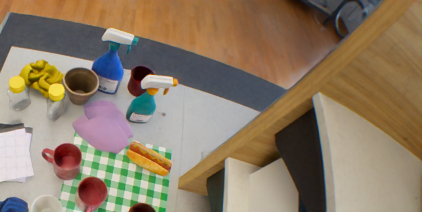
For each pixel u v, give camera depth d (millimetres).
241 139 534
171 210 841
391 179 268
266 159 542
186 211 840
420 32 123
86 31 2168
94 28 2181
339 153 278
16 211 828
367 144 285
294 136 389
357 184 264
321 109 303
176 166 885
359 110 294
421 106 200
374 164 275
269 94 2040
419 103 199
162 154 896
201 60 2113
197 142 913
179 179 866
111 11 2261
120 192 857
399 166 276
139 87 904
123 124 910
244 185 565
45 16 2224
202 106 959
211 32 2237
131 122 931
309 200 329
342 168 271
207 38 2207
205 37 2210
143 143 907
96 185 822
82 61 1006
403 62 175
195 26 2249
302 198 347
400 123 257
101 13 2248
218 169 659
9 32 2157
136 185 864
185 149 904
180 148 905
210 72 2077
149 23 2229
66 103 949
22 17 2214
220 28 2265
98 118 893
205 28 2249
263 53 2200
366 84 246
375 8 177
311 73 322
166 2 2339
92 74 881
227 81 2057
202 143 913
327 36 2428
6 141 869
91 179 786
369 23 188
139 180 869
